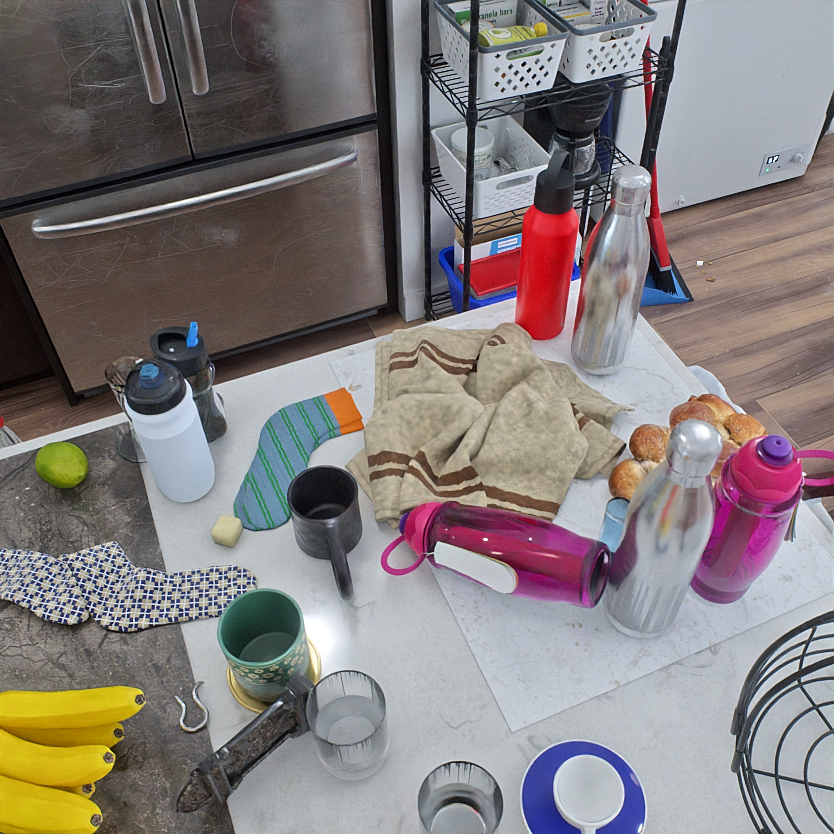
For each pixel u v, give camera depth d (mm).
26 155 1814
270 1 1790
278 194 2128
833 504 2161
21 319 2242
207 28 1780
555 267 1143
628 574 849
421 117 2173
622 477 1031
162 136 1908
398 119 2151
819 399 2403
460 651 925
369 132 2110
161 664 916
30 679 905
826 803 810
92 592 956
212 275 2218
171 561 1006
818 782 823
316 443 1119
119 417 1160
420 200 2355
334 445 1121
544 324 1218
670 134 2718
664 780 829
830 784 822
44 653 925
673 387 1178
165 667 914
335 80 1975
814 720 865
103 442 1126
